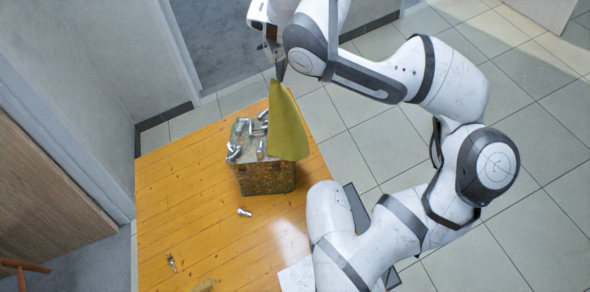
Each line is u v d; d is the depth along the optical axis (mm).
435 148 658
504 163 513
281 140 991
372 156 2112
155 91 2370
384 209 615
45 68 1496
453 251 1703
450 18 2826
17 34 1364
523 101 2204
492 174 517
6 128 1365
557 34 2509
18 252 1857
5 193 1571
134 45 2109
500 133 525
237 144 1084
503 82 2325
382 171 2038
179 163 1304
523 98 2219
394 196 635
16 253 1857
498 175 516
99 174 1756
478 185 531
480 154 523
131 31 2048
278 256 1030
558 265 1598
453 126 602
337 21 551
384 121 2266
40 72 1448
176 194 1220
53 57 1594
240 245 1069
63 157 1592
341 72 555
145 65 2220
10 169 1496
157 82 2333
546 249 1648
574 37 2489
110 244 1999
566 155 1932
